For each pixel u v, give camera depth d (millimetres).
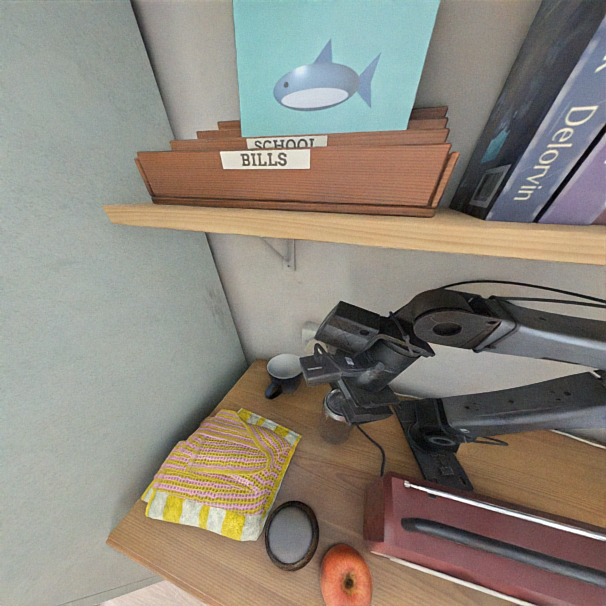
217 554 296
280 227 150
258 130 201
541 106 111
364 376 276
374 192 147
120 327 292
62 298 229
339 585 248
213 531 305
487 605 264
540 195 123
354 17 149
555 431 453
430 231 123
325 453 411
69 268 228
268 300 480
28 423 230
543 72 118
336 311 247
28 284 204
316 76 170
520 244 115
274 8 158
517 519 239
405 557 217
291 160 149
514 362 394
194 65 249
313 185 155
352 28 152
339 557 267
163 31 237
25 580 267
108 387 299
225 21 218
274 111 190
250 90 187
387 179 140
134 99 241
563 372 377
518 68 154
